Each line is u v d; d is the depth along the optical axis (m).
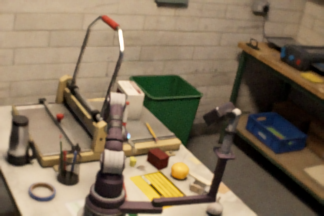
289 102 4.051
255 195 3.366
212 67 3.784
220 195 1.833
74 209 1.588
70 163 1.661
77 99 2.061
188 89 3.481
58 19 2.949
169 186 1.824
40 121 1.984
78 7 2.982
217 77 3.856
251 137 3.679
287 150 3.558
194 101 3.324
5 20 2.769
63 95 2.162
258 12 3.772
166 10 3.328
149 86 3.501
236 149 3.938
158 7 3.284
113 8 3.113
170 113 3.270
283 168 3.383
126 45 3.292
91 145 1.894
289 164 3.400
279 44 3.592
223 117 1.442
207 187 1.867
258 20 3.813
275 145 3.515
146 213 1.472
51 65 3.067
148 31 3.334
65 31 3.012
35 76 3.041
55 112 2.081
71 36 3.049
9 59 2.895
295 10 3.979
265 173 3.671
